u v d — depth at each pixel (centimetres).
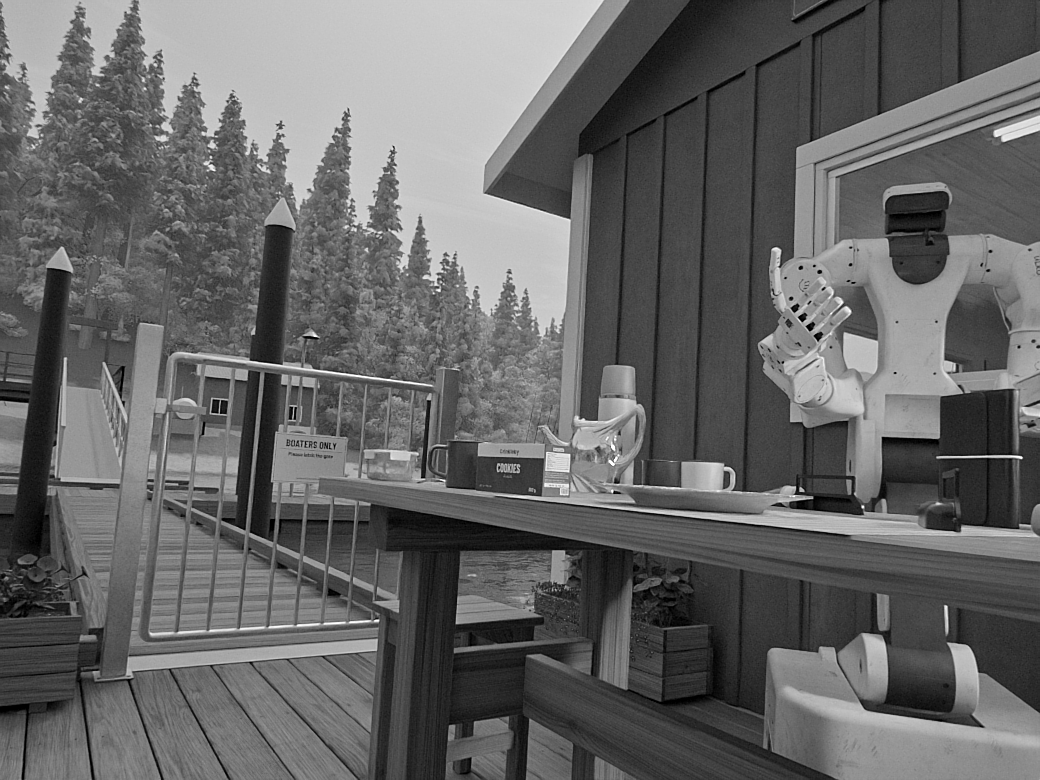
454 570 141.4
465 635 192.4
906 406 154.1
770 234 271.1
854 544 51.9
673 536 66.7
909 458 150.9
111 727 205.9
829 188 252.1
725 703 264.8
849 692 150.7
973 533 66.2
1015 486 87.4
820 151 252.6
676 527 66.5
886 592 49.6
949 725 133.0
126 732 202.9
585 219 367.1
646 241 329.2
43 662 214.4
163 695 235.6
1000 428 89.0
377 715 175.4
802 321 121.3
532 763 198.6
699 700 266.6
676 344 306.5
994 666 194.0
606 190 358.0
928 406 152.8
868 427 153.0
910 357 151.5
